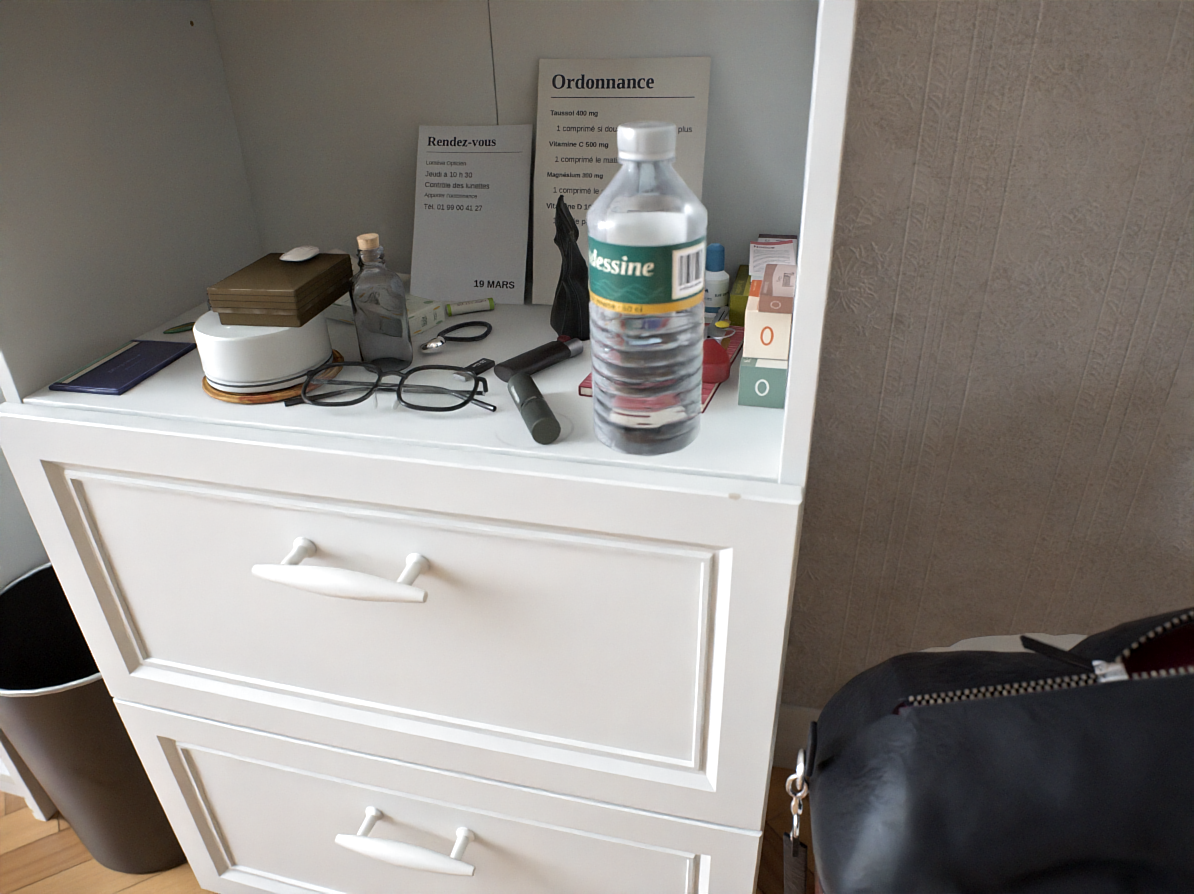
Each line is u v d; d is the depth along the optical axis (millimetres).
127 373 622
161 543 615
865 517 865
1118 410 745
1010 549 841
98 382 608
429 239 753
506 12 685
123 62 654
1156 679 399
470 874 665
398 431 533
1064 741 402
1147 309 697
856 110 680
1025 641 409
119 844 903
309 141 785
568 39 683
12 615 911
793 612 949
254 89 773
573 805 631
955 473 816
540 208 717
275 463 534
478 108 730
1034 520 819
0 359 581
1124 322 707
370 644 610
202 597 634
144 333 709
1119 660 412
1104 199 665
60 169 609
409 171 775
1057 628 872
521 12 682
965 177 684
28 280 593
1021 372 751
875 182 704
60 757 817
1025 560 843
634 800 610
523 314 719
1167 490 769
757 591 487
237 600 624
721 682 531
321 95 760
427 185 749
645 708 570
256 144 800
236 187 807
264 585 608
